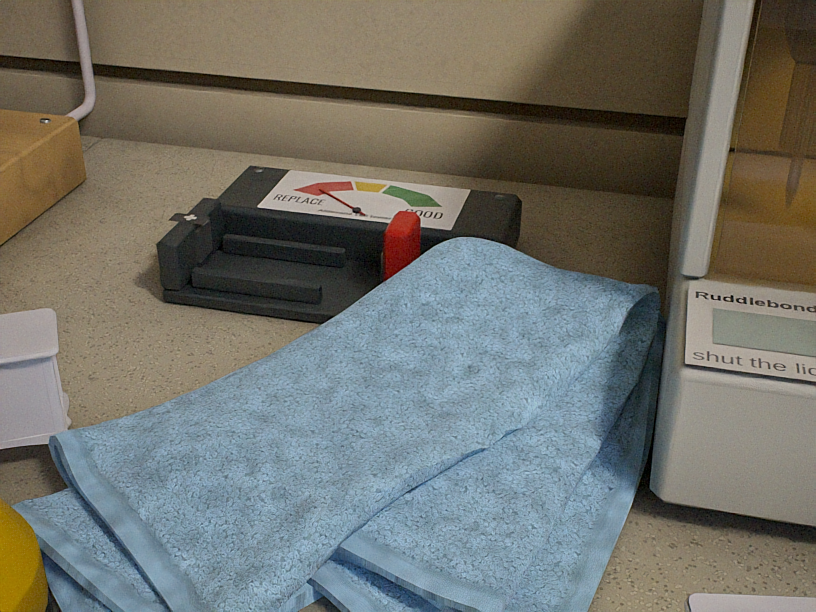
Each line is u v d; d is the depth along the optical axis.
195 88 0.752
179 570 0.363
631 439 0.438
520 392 0.429
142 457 0.404
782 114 0.529
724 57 0.381
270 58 0.723
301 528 0.359
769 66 0.519
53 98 0.780
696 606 0.296
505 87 0.692
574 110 0.702
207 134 0.763
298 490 0.377
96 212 0.652
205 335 0.529
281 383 0.441
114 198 0.670
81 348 0.517
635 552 0.398
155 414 0.438
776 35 0.511
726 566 0.393
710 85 0.388
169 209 0.656
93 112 0.778
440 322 0.470
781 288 0.423
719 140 0.396
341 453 0.396
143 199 0.669
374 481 0.374
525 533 0.377
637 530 0.409
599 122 0.700
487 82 0.693
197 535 0.372
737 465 0.387
